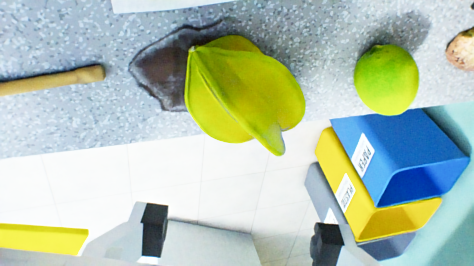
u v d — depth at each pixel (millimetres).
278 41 368
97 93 354
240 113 303
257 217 2299
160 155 1762
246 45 346
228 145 1834
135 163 1755
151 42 335
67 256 146
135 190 1872
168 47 341
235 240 2283
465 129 1578
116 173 1765
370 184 1593
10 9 288
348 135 1710
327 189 1973
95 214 1910
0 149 366
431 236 1821
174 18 326
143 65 347
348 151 1725
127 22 317
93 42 321
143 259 1950
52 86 324
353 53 401
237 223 2286
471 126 1550
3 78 321
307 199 2311
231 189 2060
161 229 181
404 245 1949
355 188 1703
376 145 1541
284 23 356
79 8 300
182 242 2036
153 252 186
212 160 1874
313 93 424
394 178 1690
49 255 146
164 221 184
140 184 1853
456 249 1693
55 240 581
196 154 1818
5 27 295
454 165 1602
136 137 400
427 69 446
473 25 419
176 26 331
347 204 1771
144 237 183
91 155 1657
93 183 1769
